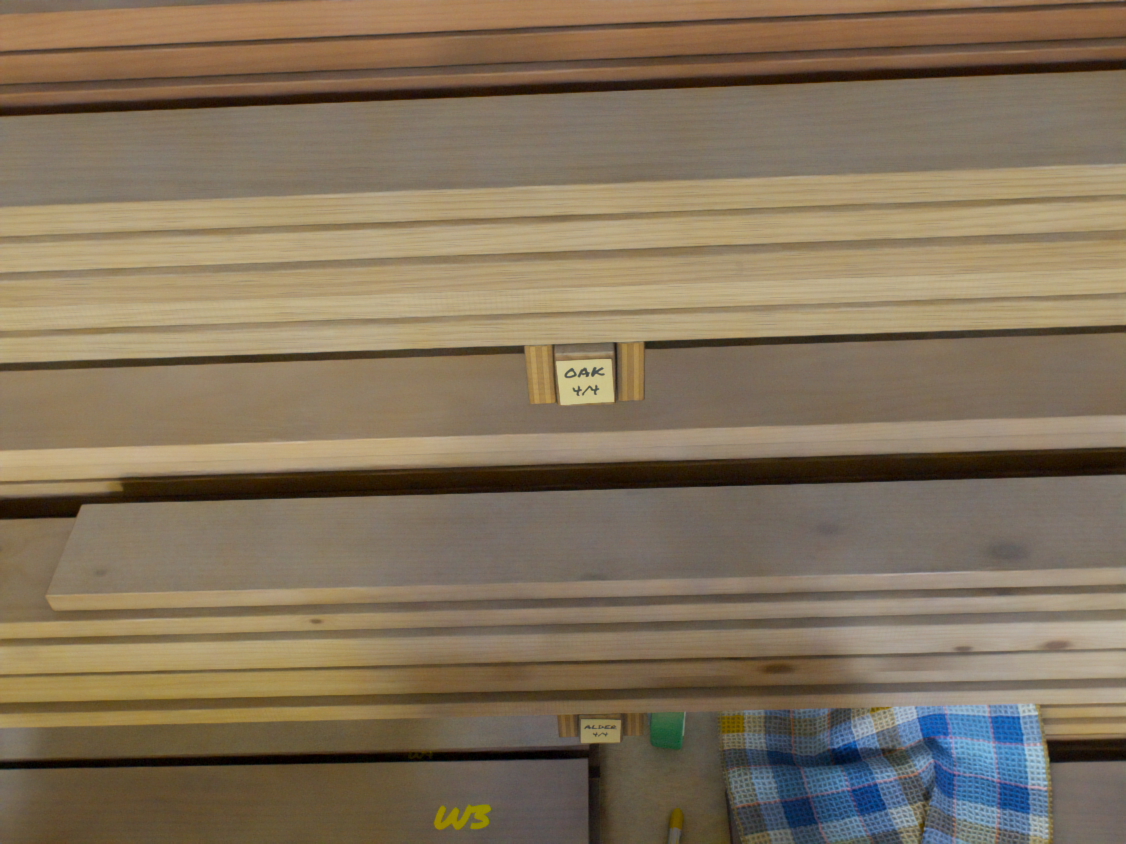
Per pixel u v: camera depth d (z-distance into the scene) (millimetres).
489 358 1084
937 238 684
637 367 743
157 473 1048
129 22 763
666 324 716
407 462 1037
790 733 1383
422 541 954
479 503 982
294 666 970
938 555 918
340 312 718
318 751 1327
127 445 1023
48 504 1071
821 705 987
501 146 701
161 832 1264
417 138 713
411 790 1286
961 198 670
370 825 1258
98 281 698
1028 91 718
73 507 1074
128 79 787
